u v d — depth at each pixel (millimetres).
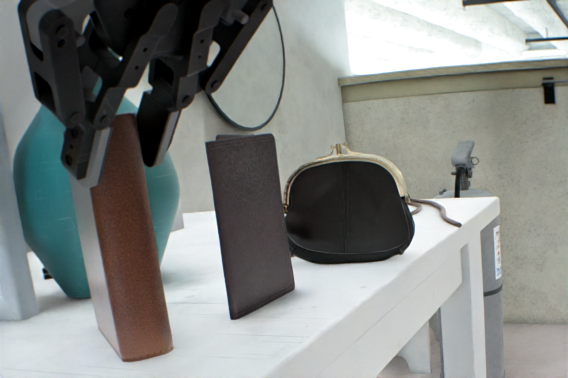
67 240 478
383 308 459
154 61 316
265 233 432
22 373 358
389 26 8453
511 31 10880
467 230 678
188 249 688
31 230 480
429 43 10409
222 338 379
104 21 251
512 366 2279
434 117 2549
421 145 2609
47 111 472
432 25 10192
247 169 409
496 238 1918
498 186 2548
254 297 426
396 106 2590
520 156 2475
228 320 413
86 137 297
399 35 9079
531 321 2682
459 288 815
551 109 2367
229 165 393
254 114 2001
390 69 14470
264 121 2058
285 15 2207
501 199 2562
